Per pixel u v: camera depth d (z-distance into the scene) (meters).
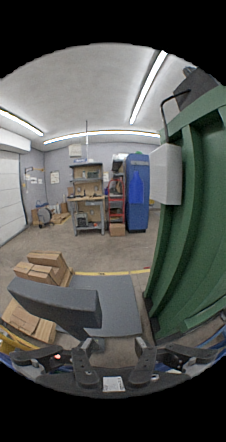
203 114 0.139
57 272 1.020
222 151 0.177
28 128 1.631
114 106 1.492
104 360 0.336
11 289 0.141
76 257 1.731
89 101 1.265
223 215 0.239
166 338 0.432
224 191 0.222
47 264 1.075
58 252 1.168
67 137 2.794
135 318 0.693
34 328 0.450
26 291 0.150
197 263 0.371
